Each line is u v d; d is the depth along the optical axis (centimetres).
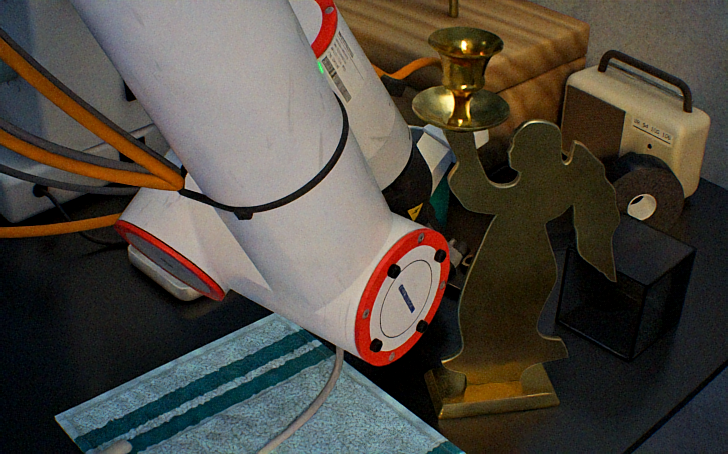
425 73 101.8
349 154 49.9
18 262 92.9
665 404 79.8
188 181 61.1
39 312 87.0
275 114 44.1
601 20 140.1
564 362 83.8
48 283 90.4
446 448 75.0
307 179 47.7
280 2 42.3
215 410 77.5
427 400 79.8
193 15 38.5
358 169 51.1
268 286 58.0
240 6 39.7
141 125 102.7
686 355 84.7
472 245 97.3
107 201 101.8
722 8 125.5
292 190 47.7
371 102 67.3
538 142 68.8
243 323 86.9
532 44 105.2
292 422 76.8
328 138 47.7
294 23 43.8
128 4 37.4
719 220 102.2
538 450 75.5
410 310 58.3
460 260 78.4
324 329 56.8
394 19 109.3
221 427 76.1
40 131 95.1
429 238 57.0
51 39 90.8
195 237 60.5
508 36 106.6
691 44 131.1
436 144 79.7
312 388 80.0
